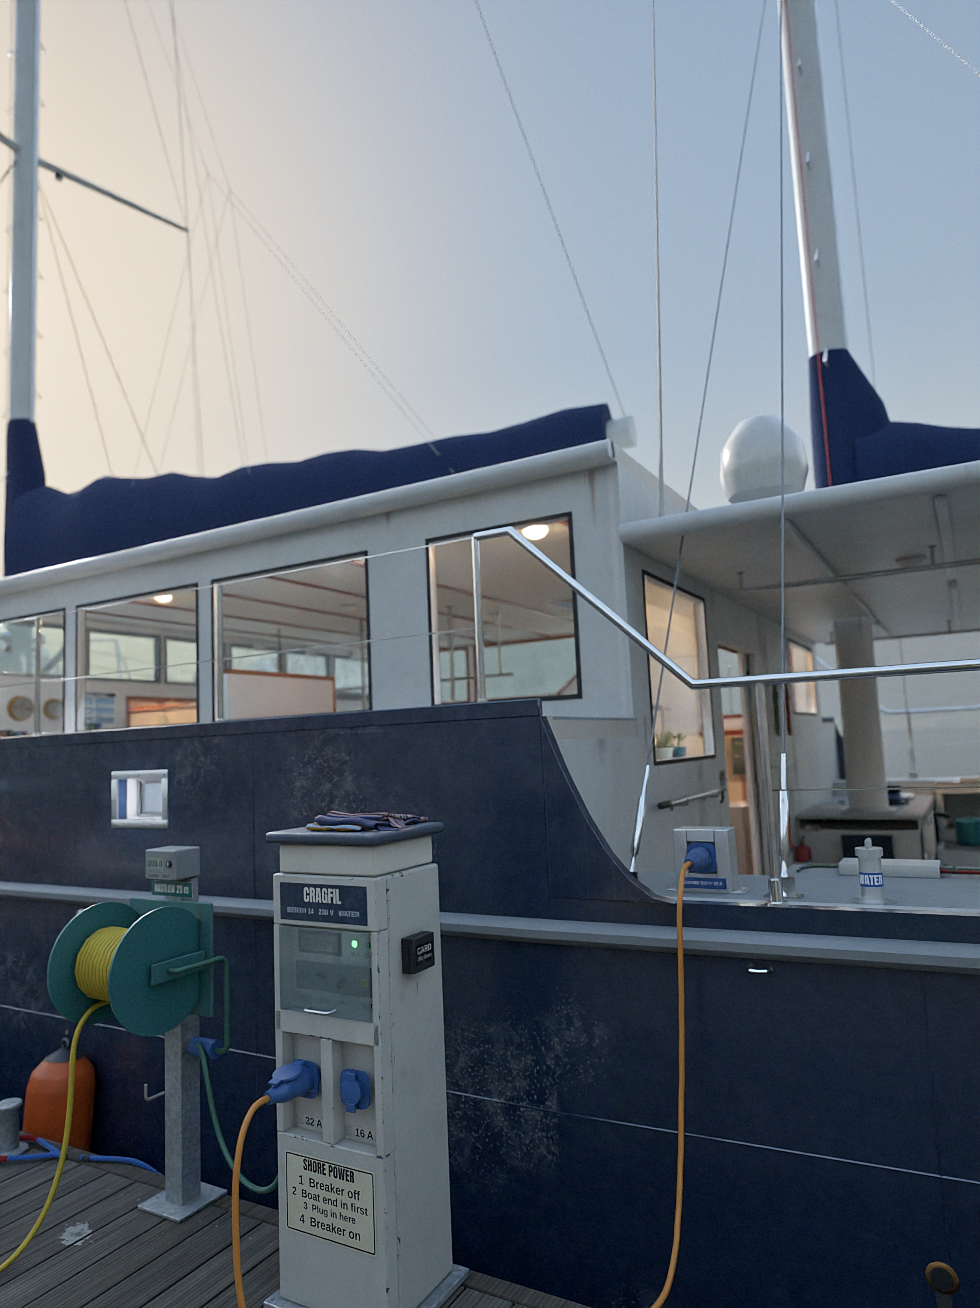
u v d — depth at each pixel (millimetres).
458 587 6465
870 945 2300
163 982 2634
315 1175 2213
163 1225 2659
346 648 9945
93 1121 3786
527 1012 2775
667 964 2575
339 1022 2211
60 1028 3944
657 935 2558
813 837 6445
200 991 2750
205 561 4978
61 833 4041
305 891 2296
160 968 2597
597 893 2684
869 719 6454
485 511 4045
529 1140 2740
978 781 7401
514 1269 2735
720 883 2701
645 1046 2587
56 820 4067
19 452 10790
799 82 7043
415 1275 2179
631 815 3483
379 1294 2093
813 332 6865
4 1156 3107
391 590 4289
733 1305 2419
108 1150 3724
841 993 2352
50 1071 3629
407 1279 2150
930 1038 2247
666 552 3914
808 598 5438
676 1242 2221
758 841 5671
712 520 3456
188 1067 2816
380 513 4358
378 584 4333
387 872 2251
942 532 3578
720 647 5389
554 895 2757
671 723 7859
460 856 2942
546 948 2757
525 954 2793
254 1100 3328
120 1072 3721
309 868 2313
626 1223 2574
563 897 2741
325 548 4526
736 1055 2465
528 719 2848
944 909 2318
